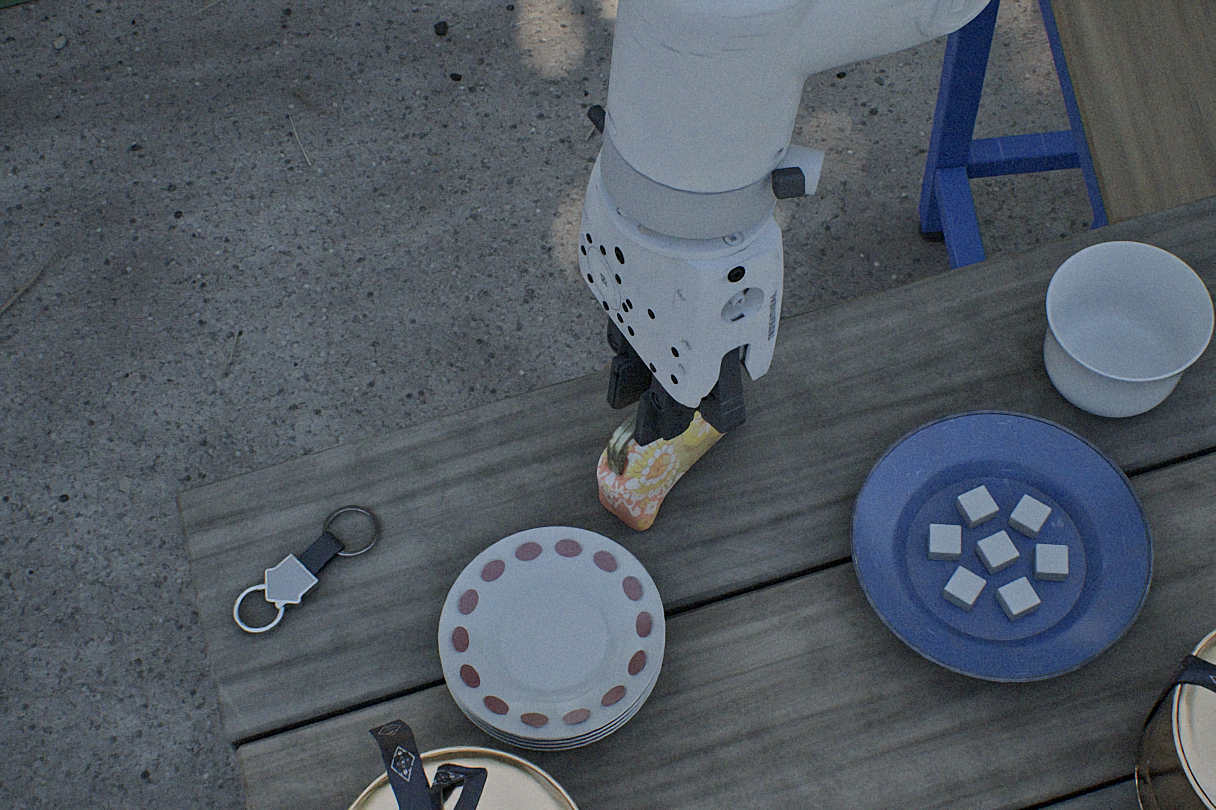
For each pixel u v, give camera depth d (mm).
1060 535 936
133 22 2104
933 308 1010
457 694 881
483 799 803
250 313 1907
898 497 938
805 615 927
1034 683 904
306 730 910
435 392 1852
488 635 906
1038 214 1925
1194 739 800
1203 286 934
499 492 968
